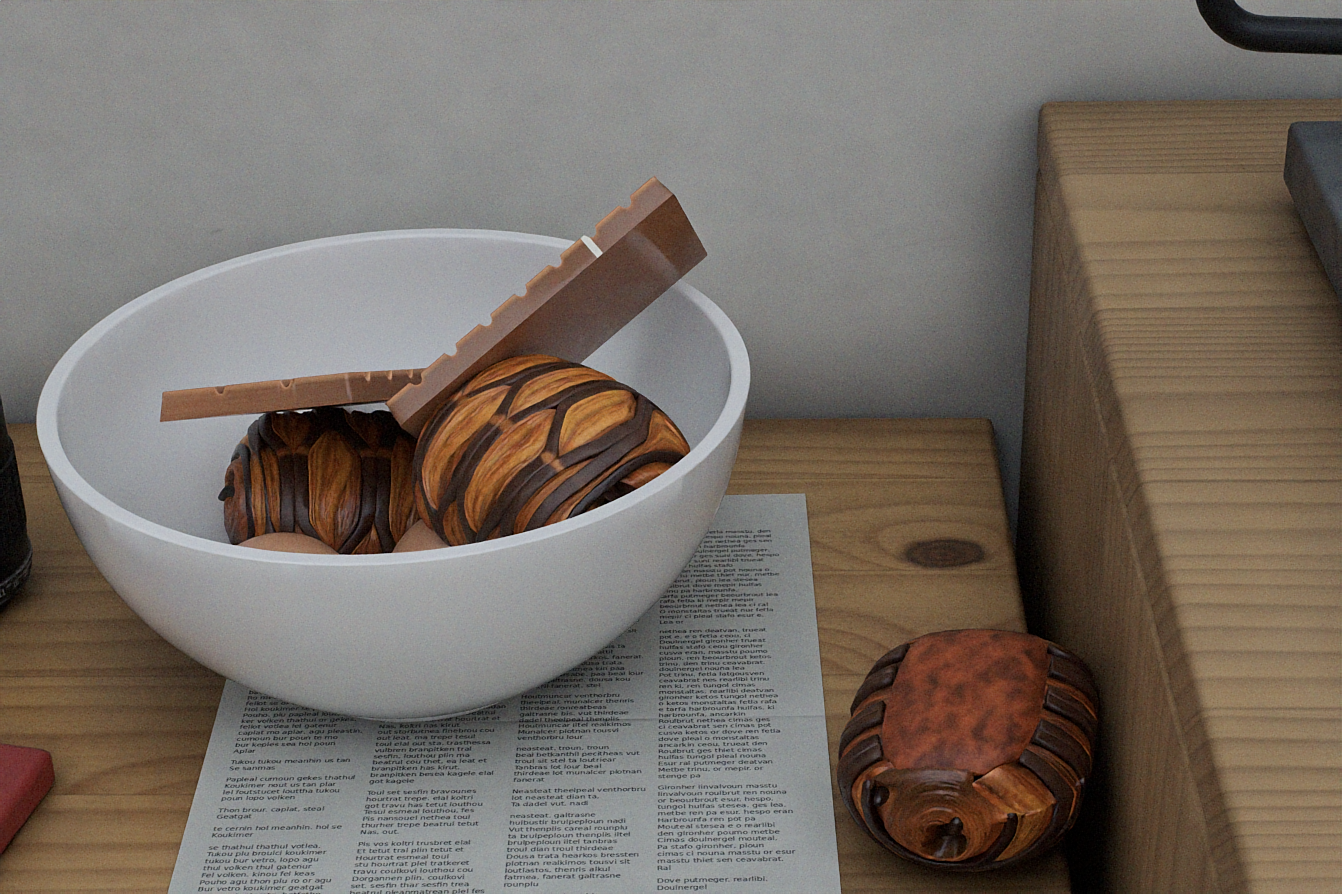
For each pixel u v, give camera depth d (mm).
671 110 968
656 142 974
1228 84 956
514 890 767
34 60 965
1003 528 948
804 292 1005
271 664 770
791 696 853
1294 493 694
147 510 878
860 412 1032
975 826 740
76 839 795
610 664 873
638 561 777
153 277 1010
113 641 894
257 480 865
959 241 992
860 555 933
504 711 850
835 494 973
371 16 952
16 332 1025
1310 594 649
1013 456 1040
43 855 788
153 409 897
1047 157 928
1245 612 642
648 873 772
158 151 983
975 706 759
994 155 973
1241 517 684
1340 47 814
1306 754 589
